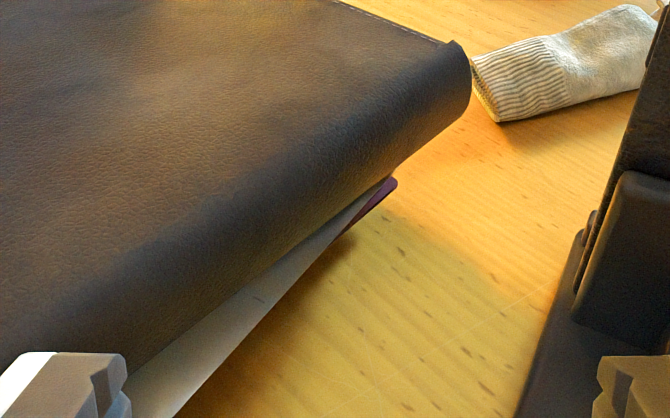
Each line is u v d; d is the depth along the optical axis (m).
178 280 0.150
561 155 0.283
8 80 0.202
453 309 0.218
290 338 0.208
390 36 0.225
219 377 0.197
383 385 0.195
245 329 0.181
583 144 0.290
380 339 0.208
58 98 0.194
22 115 0.187
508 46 0.303
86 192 0.160
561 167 0.277
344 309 0.217
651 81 0.128
